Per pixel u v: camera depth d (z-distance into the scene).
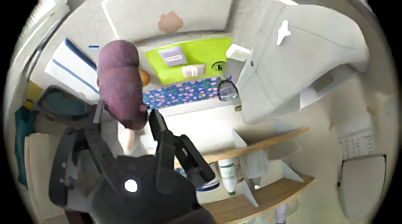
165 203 0.058
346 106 0.196
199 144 0.665
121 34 0.191
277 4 0.114
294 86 0.166
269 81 0.230
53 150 0.274
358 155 0.121
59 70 0.155
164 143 0.095
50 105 0.261
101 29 0.154
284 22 0.107
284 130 0.574
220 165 0.425
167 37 0.260
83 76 0.250
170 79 0.450
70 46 0.126
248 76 0.328
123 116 0.093
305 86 0.151
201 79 0.500
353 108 0.160
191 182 0.084
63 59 0.138
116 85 0.081
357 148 0.133
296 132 0.424
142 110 0.106
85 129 0.056
